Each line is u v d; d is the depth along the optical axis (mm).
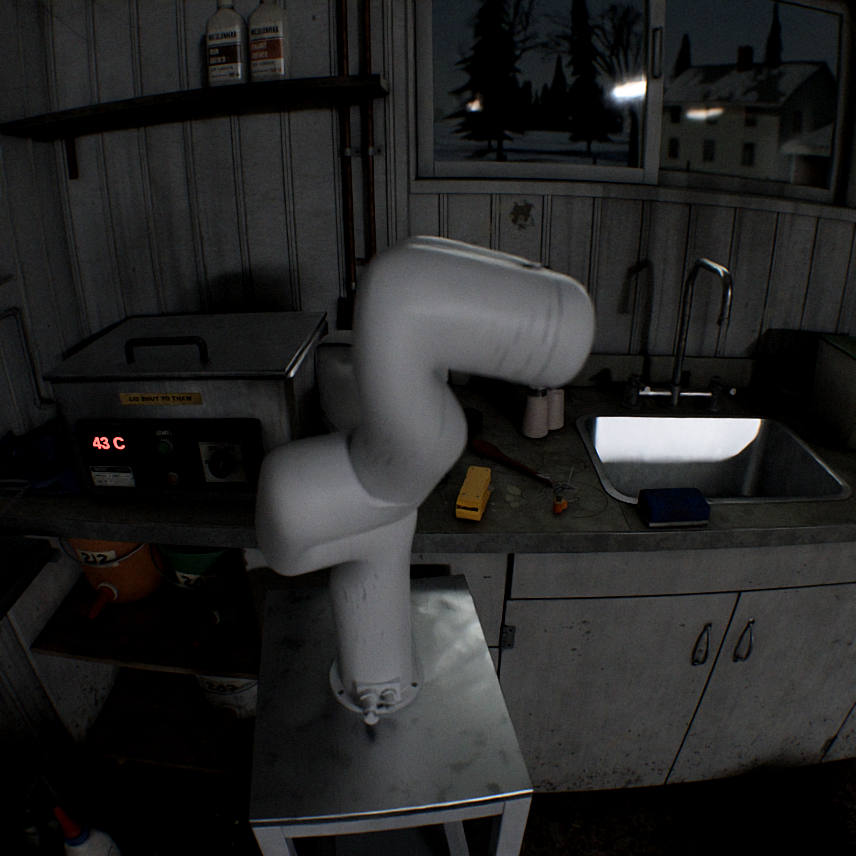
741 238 1364
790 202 1305
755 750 1268
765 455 1357
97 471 1014
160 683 1631
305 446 521
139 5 1169
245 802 1403
